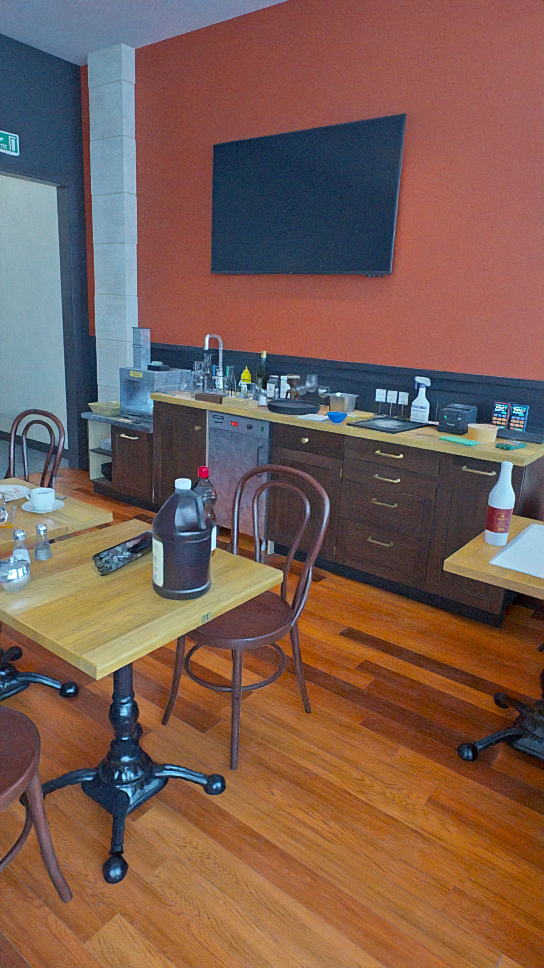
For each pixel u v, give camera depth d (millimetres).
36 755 1398
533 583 1760
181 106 4252
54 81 4644
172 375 4366
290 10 3621
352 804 1894
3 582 1514
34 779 1414
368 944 1473
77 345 5260
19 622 1403
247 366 4316
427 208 3351
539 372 3160
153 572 1554
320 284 3847
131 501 4630
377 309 3644
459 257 3296
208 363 4553
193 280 4488
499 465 2816
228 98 4003
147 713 2269
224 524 3986
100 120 4593
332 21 3478
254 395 3999
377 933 1500
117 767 1787
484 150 3119
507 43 2966
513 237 3114
